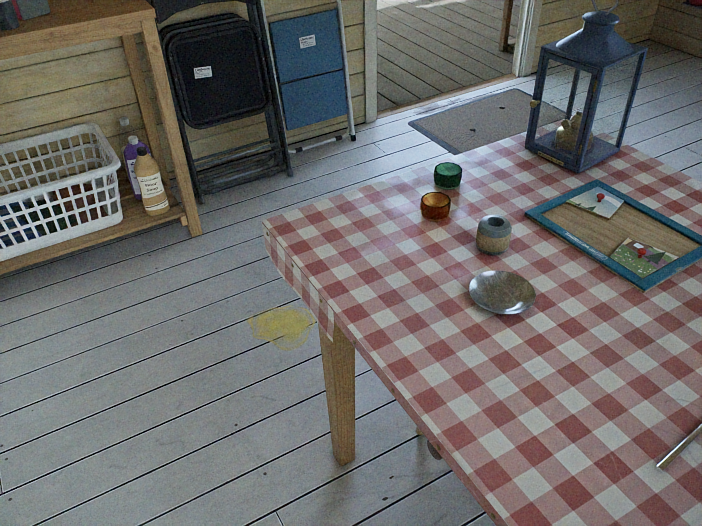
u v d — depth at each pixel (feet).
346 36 9.399
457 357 3.134
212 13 8.218
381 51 12.909
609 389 2.951
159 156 8.718
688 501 2.507
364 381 6.183
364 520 5.079
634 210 4.043
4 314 7.093
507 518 2.475
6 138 7.796
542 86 4.337
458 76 11.818
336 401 4.838
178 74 7.927
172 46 7.761
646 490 2.549
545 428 2.794
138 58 7.849
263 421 5.849
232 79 8.287
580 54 4.043
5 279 7.573
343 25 9.059
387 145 9.845
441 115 10.507
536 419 2.833
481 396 2.942
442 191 4.308
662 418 2.816
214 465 5.502
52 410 6.020
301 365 6.367
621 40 4.074
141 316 6.999
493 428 2.802
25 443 5.751
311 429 5.764
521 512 2.492
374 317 3.373
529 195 4.237
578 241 3.777
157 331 6.808
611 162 4.536
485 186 4.340
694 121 10.161
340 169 9.326
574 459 2.669
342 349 4.498
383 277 3.626
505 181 4.382
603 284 3.522
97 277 7.550
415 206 4.177
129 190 8.309
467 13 14.578
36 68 7.531
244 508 5.179
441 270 3.658
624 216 3.996
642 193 4.215
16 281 7.538
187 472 5.457
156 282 7.443
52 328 6.892
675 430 2.766
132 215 7.852
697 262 3.645
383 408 5.921
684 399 2.894
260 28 8.178
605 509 2.491
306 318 6.887
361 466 5.450
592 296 3.448
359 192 4.329
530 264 3.676
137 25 6.362
